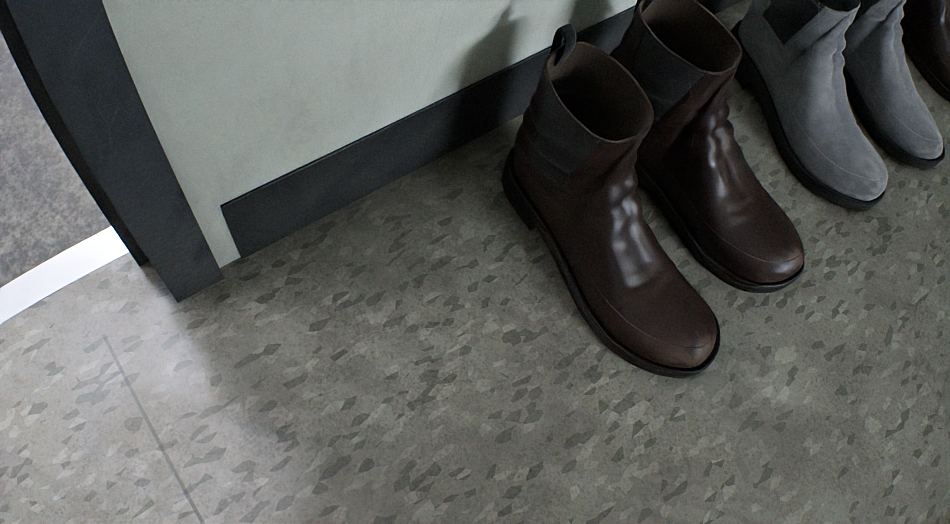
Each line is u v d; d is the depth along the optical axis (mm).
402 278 668
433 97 636
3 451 543
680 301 638
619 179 590
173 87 433
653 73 629
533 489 597
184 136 475
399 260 676
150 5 371
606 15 718
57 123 442
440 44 576
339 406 606
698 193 688
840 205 769
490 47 628
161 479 559
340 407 605
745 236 683
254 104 494
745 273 691
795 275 699
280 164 573
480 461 601
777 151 805
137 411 580
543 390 637
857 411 671
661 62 614
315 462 582
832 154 759
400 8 508
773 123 803
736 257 688
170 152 479
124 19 367
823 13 701
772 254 679
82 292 618
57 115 437
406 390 620
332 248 672
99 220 652
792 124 779
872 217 782
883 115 815
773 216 695
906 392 688
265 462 577
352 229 684
